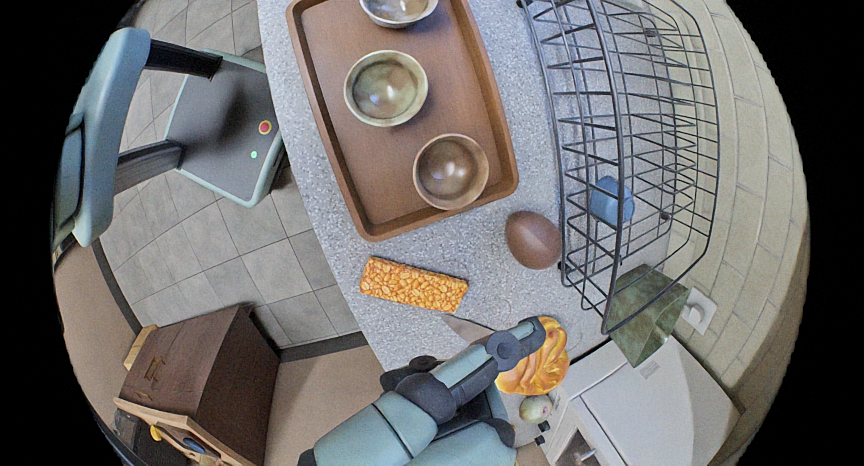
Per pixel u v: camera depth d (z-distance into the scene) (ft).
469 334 1.214
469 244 1.039
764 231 0.488
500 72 0.800
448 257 1.042
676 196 1.227
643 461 0.689
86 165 0.277
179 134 2.018
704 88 0.662
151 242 3.041
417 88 0.670
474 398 0.306
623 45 0.798
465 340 1.243
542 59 0.726
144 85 1.868
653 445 0.739
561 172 0.911
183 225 3.181
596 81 0.864
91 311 1.614
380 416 0.226
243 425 2.340
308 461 0.180
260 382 3.289
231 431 2.041
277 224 3.640
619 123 0.522
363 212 0.874
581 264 1.226
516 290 1.185
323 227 0.895
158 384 1.922
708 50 0.466
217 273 3.662
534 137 0.921
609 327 1.429
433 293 1.034
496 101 0.774
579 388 1.348
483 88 0.785
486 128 0.857
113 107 0.334
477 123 0.844
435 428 0.233
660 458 0.631
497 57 0.774
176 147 1.985
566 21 0.732
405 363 1.229
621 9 0.702
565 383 1.423
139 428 1.060
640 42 0.727
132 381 1.808
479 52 0.700
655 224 1.286
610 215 0.914
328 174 0.830
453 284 1.037
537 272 1.172
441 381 0.275
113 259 2.725
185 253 3.358
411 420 0.226
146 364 2.289
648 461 0.668
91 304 1.677
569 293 1.287
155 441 1.246
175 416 1.417
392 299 1.006
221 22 2.049
